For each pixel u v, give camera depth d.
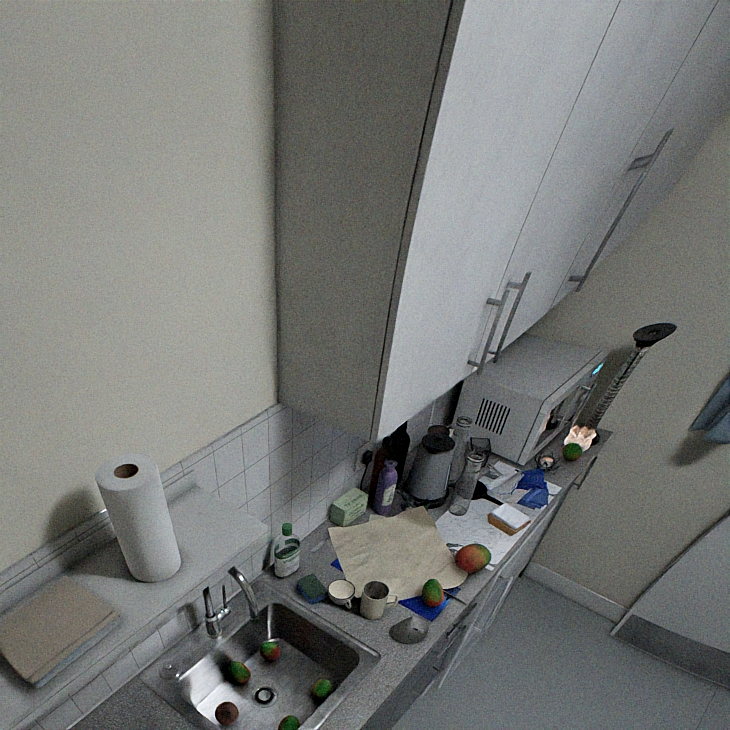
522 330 1.427
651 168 1.502
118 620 0.915
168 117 0.766
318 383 1.112
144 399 0.934
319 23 0.809
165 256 0.818
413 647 1.438
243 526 1.073
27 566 0.932
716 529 1.996
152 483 0.818
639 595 2.473
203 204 0.833
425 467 1.687
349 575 1.607
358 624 1.491
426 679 2.097
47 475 0.868
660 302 1.849
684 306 1.833
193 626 1.487
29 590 0.960
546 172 1.064
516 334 1.408
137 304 0.820
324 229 0.894
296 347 1.086
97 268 0.752
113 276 0.772
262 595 1.561
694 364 1.879
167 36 0.750
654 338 1.754
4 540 0.873
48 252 0.704
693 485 2.057
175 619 1.396
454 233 0.906
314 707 1.521
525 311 1.365
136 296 0.812
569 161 1.117
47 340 0.745
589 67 1.009
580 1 0.906
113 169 0.731
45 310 0.726
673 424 1.981
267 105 0.869
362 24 0.778
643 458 2.091
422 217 0.814
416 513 1.711
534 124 0.951
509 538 1.698
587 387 1.876
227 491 1.265
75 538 0.983
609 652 2.534
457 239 0.923
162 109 0.759
